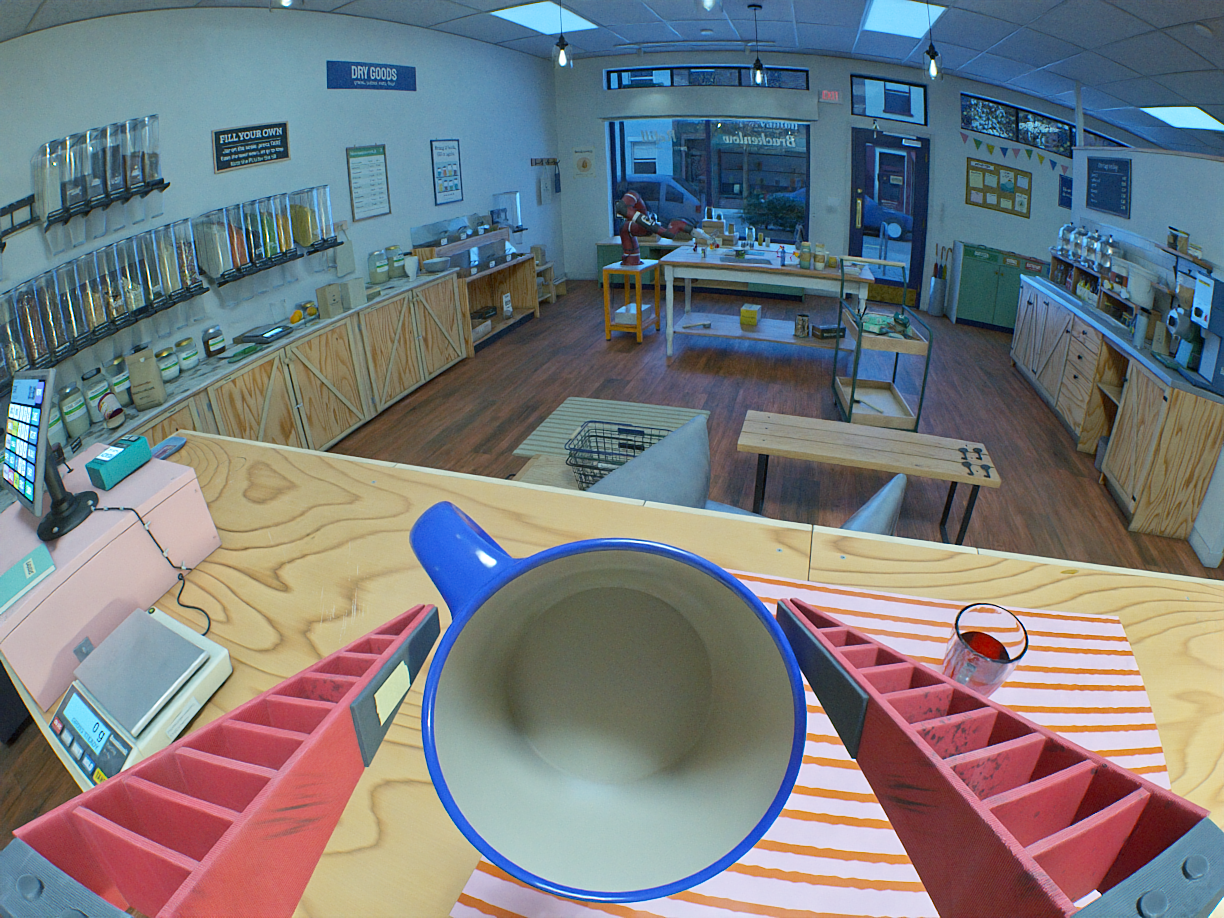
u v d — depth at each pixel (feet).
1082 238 10.735
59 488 2.022
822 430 7.715
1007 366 14.763
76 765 1.303
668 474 5.212
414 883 1.309
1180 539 6.946
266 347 9.009
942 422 11.289
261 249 8.969
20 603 1.502
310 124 10.080
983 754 0.202
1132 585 2.078
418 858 1.384
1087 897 0.922
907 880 1.209
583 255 24.067
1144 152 7.207
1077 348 9.966
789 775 0.357
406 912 1.222
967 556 2.456
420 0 9.901
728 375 13.714
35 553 1.772
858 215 19.296
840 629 0.380
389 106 12.281
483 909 1.253
